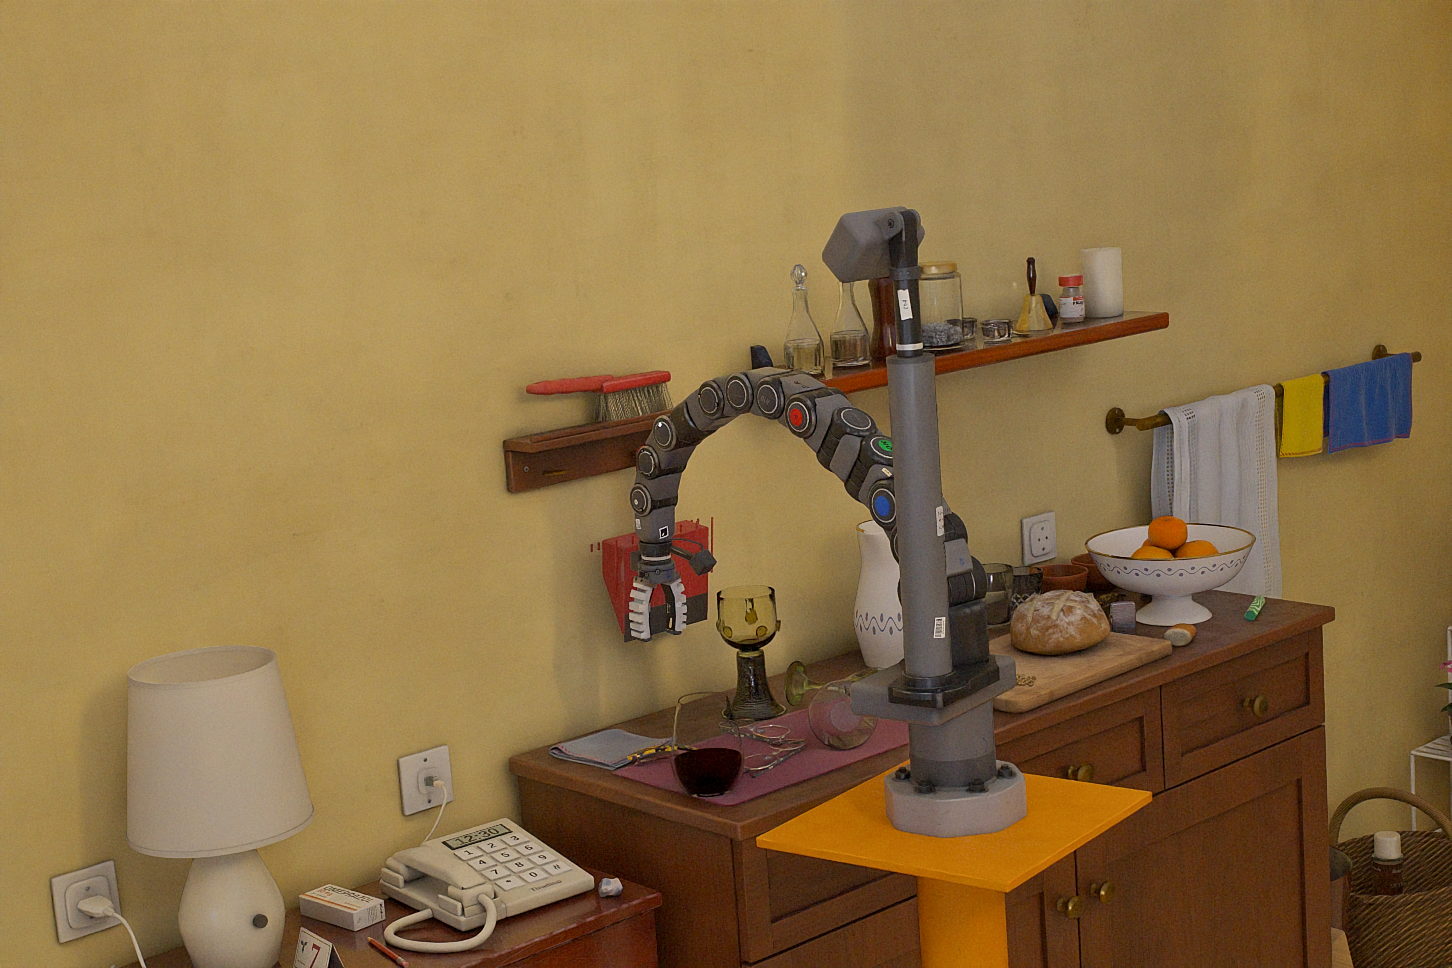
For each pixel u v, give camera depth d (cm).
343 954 277.1
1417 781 479.0
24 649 268.6
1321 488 446.3
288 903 295.8
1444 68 463.6
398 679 304.4
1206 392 418.8
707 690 341.9
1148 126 401.2
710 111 333.0
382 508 300.5
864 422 268.2
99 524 273.7
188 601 282.5
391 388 299.9
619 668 330.0
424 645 306.8
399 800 306.1
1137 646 341.8
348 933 284.0
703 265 334.5
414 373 302.1
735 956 287.8
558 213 315.9
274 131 285.2
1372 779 467.3
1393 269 457.1
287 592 291.9
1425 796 481.6
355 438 296.8
